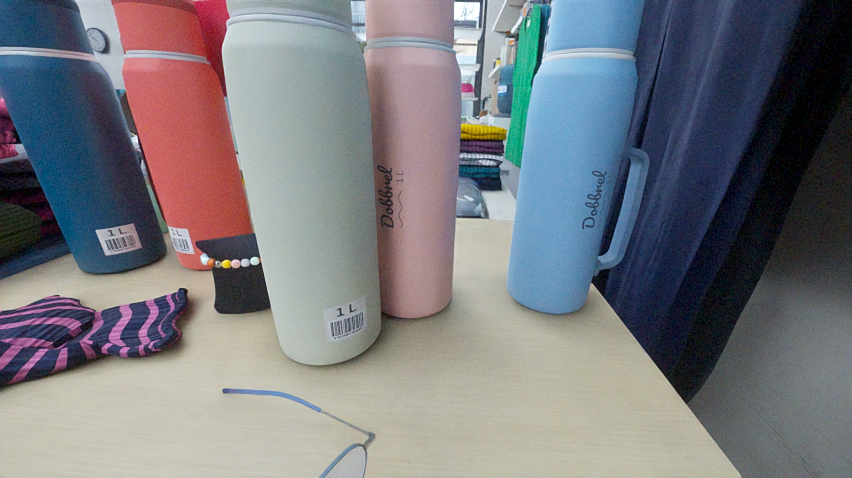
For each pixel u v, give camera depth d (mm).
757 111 339
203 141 363
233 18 178
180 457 195
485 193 1017
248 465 192
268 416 224
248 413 225
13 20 295
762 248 435
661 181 477
